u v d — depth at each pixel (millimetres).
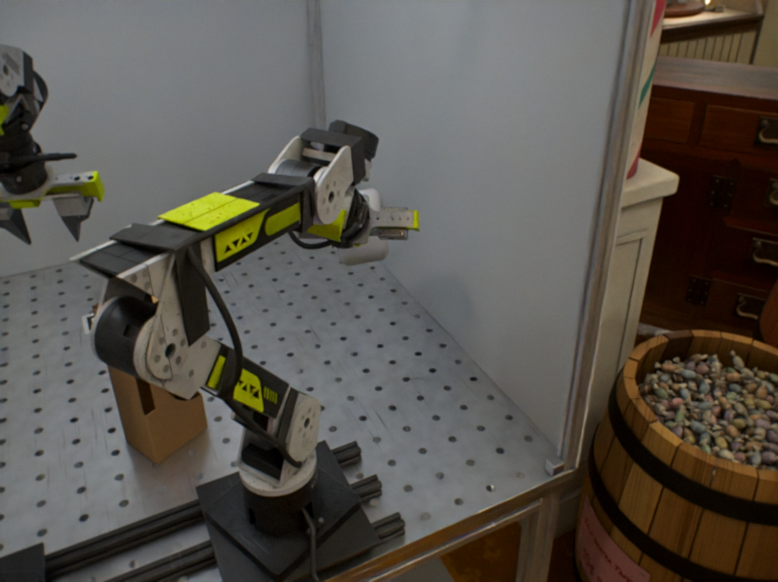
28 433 1003
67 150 1350
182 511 853
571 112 782
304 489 776
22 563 780
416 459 948
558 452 924
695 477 1098
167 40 1348
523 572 1047
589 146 766
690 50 3811
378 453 959
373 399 1057
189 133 1445
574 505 1750
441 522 855
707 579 1131
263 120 1507
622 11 655
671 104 2057
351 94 1379
